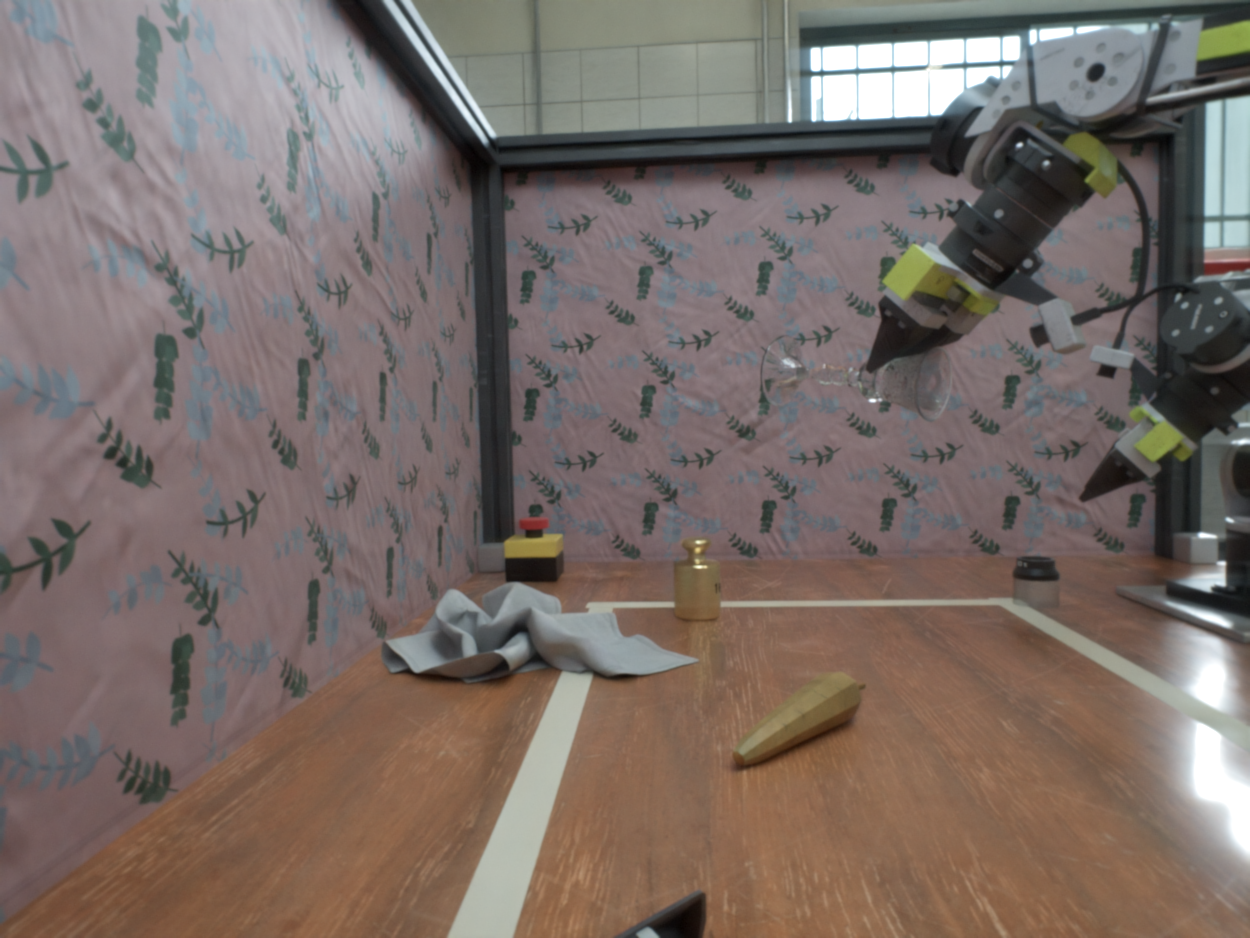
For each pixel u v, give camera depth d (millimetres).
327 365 681
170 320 471
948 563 1144
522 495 1232
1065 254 1159
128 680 429
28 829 362
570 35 2859
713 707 589
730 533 1214
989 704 581
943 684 627
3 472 353
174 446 472
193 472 490
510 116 2887
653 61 2841
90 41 411
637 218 1198
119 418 426
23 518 363
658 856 388
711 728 549
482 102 2891
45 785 372
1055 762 482
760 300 1192
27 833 362
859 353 1186
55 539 381
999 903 344
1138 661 673
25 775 361
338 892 364
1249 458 794
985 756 493
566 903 351
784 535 1208
